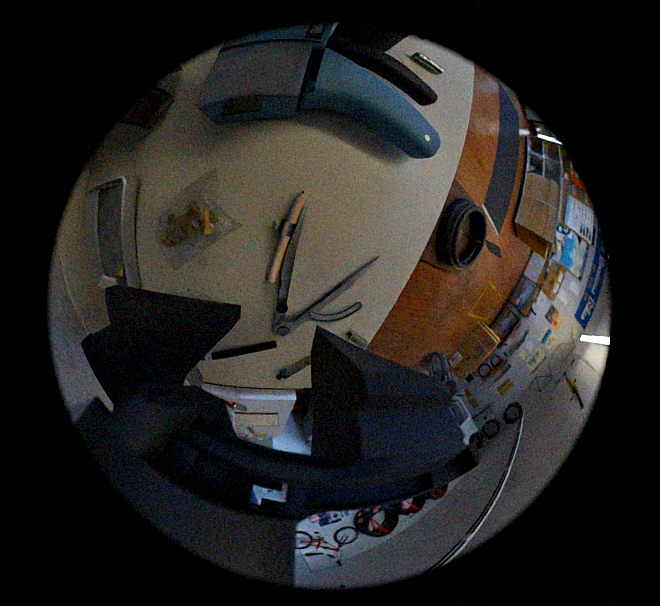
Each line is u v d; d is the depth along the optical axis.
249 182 0.096
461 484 1.261
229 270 0.136
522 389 1.977
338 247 0.153
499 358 3.086
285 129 0.073
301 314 0.185
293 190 0.110
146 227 0.075
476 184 0.872
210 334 0.072
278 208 0.117
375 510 1.058
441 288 1.639
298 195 0.114
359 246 0.157
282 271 0.144
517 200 0.982
